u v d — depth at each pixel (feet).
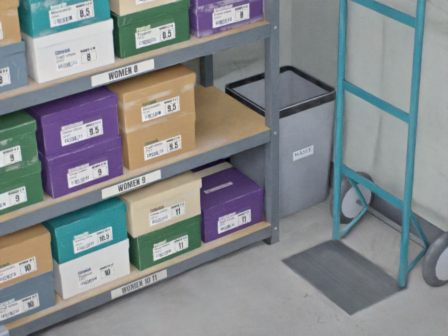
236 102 11.801
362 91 10.723
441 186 11.320
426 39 10.843
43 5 9.209
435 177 11.359
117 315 10.868
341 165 11.406
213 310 10.908
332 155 12.841
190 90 10.525
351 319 10.733
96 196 10.253
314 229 12.191
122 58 9.935
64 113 9.800
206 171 12.005
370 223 12.277
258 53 12.646
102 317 10.842
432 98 11.030
